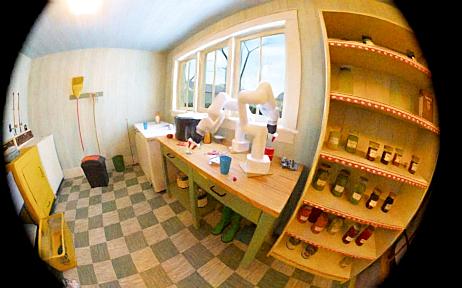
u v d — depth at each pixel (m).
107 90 1.634
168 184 1.495
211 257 0.800
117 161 1.820
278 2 0.681
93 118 1.540
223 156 0.730
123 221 0.967
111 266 0.411
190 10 0.960
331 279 0.309
